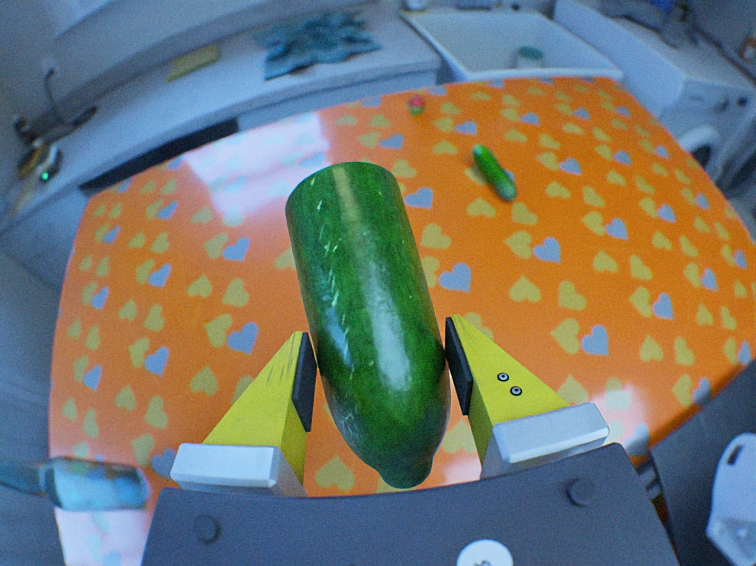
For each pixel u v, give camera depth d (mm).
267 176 590
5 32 460
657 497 289
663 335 394
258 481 68
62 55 709
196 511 54
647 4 830
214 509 55
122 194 623
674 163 565
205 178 608
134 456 361
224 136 1358
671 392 354
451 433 368
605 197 521
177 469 69
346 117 660
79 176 666
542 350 406
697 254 452
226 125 1314
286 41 722
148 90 839
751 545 156
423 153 589
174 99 763
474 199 530
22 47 565
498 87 695
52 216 739
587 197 522
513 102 663
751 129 825
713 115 784
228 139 664
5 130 703
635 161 566
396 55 747
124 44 822
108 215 596
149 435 377
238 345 437
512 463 69
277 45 746
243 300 470
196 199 581
